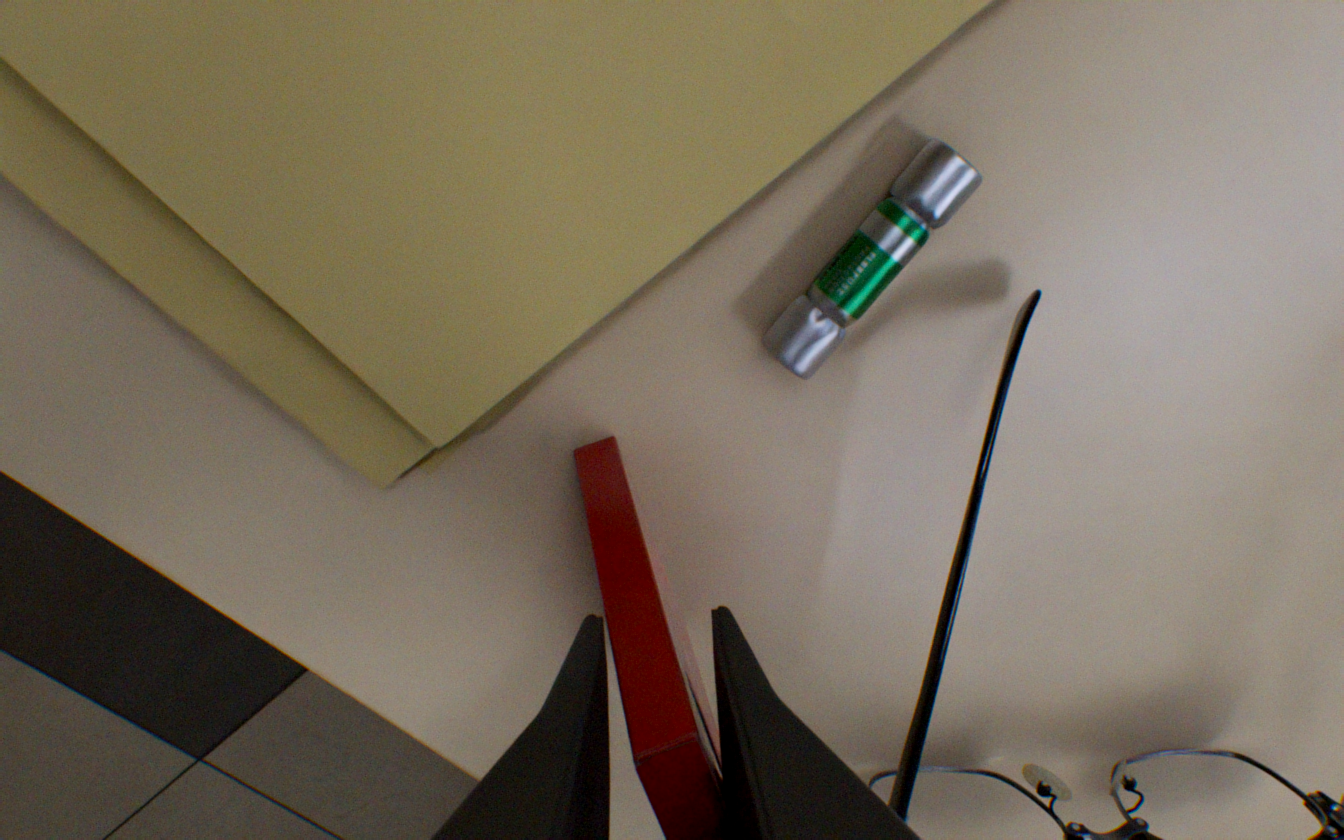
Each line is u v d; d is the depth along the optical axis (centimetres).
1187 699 29.8
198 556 21.7
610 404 22.0
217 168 16.7
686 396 22.3
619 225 18.4
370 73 16.5
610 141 17.7
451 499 22.3
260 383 19.3
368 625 23.3
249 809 118.6
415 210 17.6
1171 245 22.9
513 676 24.8
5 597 101.1
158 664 107.7
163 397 20.1
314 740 116.0
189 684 109.5
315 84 16.5
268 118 16.5
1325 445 26.5
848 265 20.5
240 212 17.1
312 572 22.4
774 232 21.0
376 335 18.5
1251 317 24.2
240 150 16.7
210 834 119.1
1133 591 27.5
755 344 22.0
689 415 22.5
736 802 14.5
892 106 20.3
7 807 112.0
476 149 17.4
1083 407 24.5
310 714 114.3
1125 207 22.3
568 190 18.0
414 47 16.5
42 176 17.1
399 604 23.2
